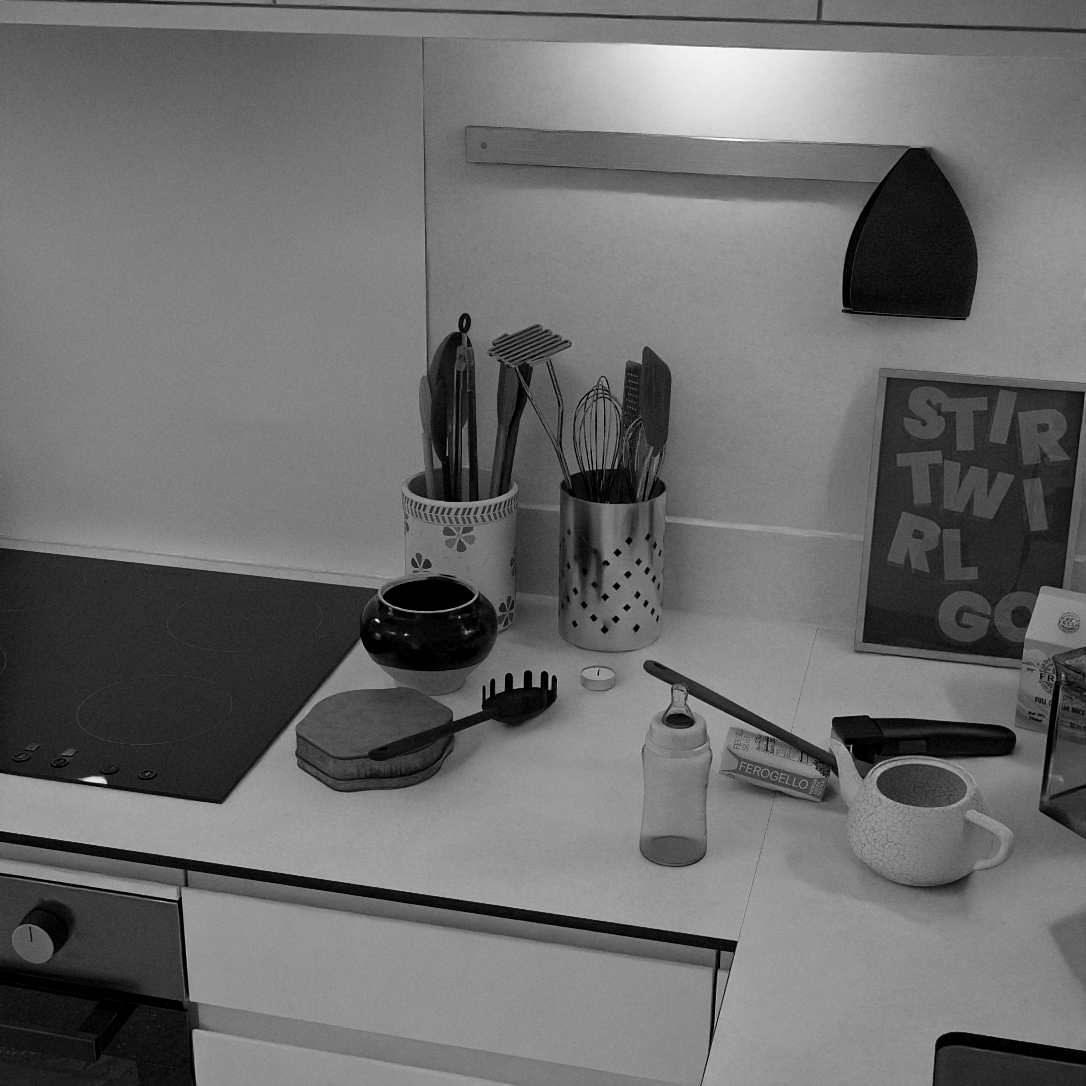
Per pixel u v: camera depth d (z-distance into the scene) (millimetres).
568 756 1763
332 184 2023
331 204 2032
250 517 2206
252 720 1819
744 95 1881
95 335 2168
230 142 2035
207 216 2075
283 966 1618
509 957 1552
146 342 2154
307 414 2135
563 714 1849
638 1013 1539
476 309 2042
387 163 1998
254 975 1630
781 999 1391
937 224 1819
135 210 2095
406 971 1585
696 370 2003
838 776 1665
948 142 1846
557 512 2095
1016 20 1463
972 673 1951
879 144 1861
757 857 1588
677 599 2097
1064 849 1605
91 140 2077
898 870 1521
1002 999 1393
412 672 1846
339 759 1678
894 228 1834
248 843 1602
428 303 2054
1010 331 1900
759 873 1563
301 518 2189
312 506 2179
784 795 1693
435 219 2015
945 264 1823
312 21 1610
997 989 1405
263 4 1626
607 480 2041
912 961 1440
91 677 1910
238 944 1622
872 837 1533
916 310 1866
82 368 2189
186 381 2160
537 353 1850
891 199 1837
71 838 1608
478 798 1683
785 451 2011
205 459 2192
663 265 1969
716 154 1895
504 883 1544
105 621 2049
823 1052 1329
